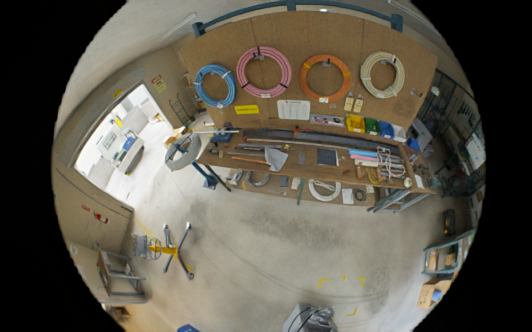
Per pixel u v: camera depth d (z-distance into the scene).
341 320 0.623
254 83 0.955
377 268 0.932
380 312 0.465
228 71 0.842
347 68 0.606
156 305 0.745
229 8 1.152
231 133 1.403
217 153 1.280
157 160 2.910
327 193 1.517
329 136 1.151
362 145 1.064
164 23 0.663
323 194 1.520
